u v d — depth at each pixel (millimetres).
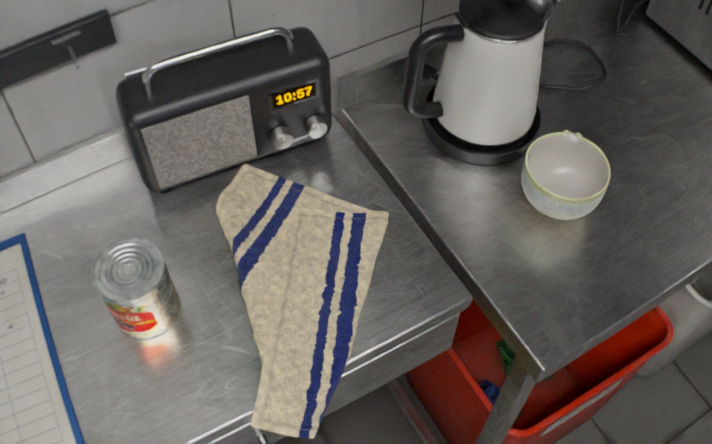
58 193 917
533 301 927
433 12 1090
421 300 834
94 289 833
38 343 782
